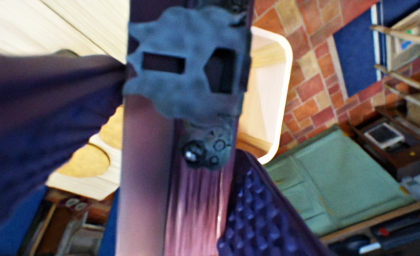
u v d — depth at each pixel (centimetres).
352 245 143.3
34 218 181.0
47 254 176.6
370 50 138.8
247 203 5.4
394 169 156.4
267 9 109.3
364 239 141.3
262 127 25.7
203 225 5.2
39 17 34.7
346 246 144.7
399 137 163.8
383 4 117.9
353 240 143.9
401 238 122.7
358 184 150.2
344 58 139.8
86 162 60.5
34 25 35.4
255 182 5.6
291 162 193.6
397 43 121.5
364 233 147.4
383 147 167.7
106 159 61.1
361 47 135.9
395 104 186.4
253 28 19.7
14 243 124.6
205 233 5.3
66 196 197.9
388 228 128.6
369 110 186.0
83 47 39.3
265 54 25.1
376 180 144.7
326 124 189.6
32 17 34.6
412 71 160.7
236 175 6.5
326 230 146.5
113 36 38.8
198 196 5.0
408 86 172.2
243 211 5.3
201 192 5.0
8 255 119.5
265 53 24.9
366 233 148.7
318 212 156.1
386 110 190.4
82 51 39.8
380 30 120.1
